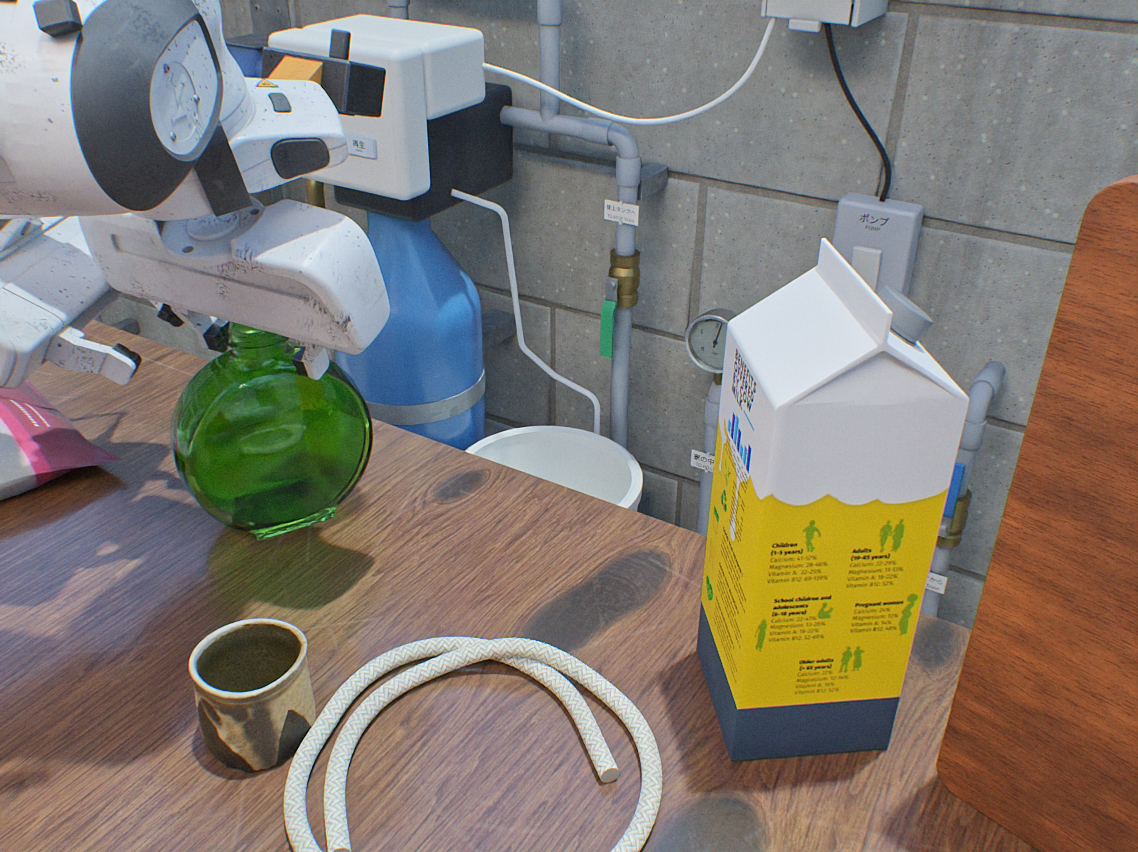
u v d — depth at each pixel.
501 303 1.408
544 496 0.786
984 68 0.972
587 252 1.297
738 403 0.517
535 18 1.195
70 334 0.644
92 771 0.560
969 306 1.075
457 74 1.050
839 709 0.557
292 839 0.514
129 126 0.432
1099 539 0.440
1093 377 0.418
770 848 0.522
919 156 1.037
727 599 0.559
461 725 0.590
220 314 0.656
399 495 0.786
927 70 0.999
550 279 1.346
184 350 1.846
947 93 0.998
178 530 0.746
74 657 0.635
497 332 1.372
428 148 1.083
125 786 0.552
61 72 0.415
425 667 0.614
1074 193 0.977
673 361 1.301
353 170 1.056
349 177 1.063
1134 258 0.391
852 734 0.568
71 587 0.691
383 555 0.723
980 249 1.044
